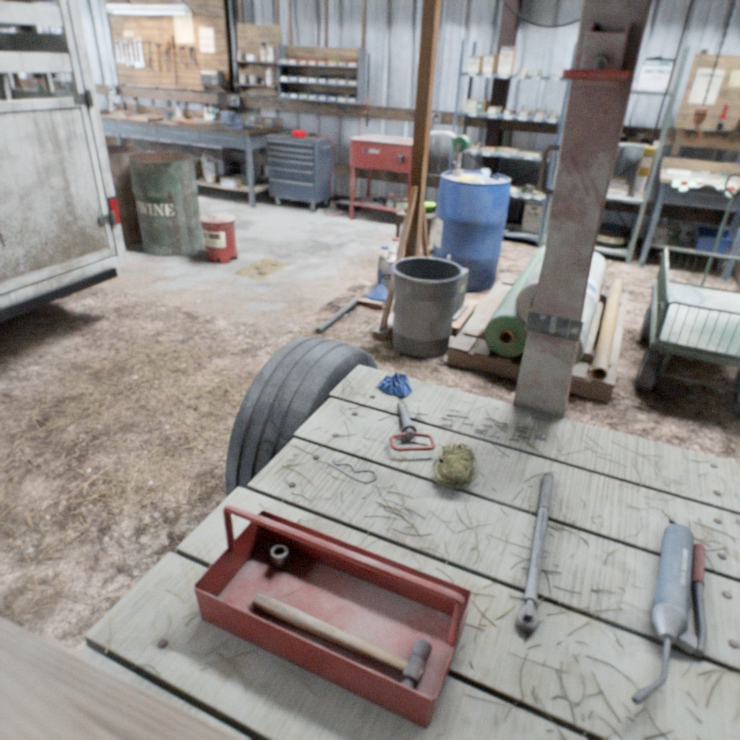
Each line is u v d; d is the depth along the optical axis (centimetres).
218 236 496.9
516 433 158.7
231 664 95.5
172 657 96.5
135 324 393.2
